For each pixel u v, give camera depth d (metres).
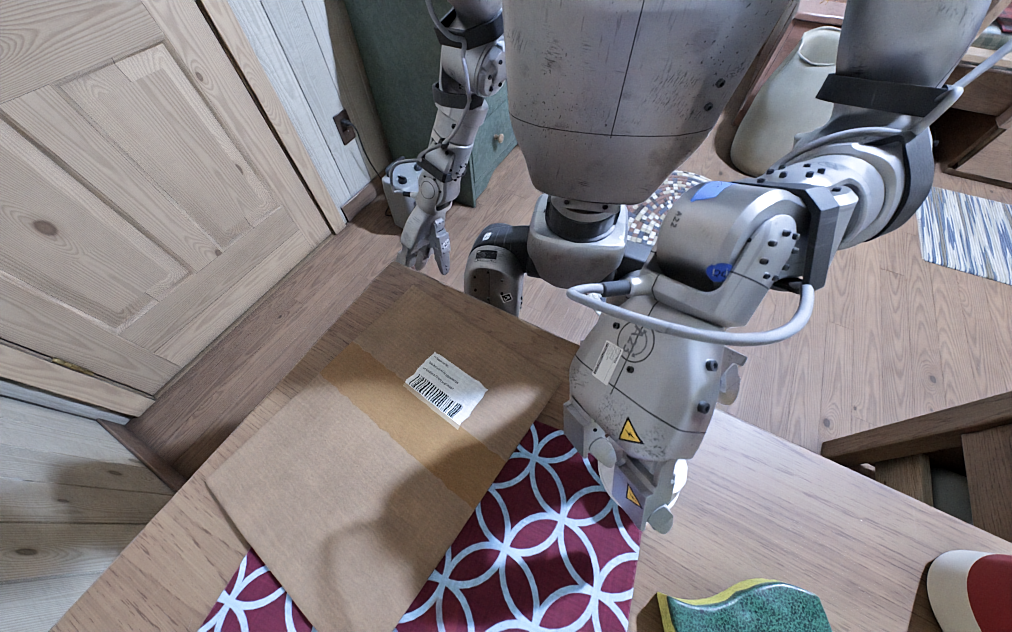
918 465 0.816
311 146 1.283
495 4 0.339
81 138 0.787
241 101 1.030
